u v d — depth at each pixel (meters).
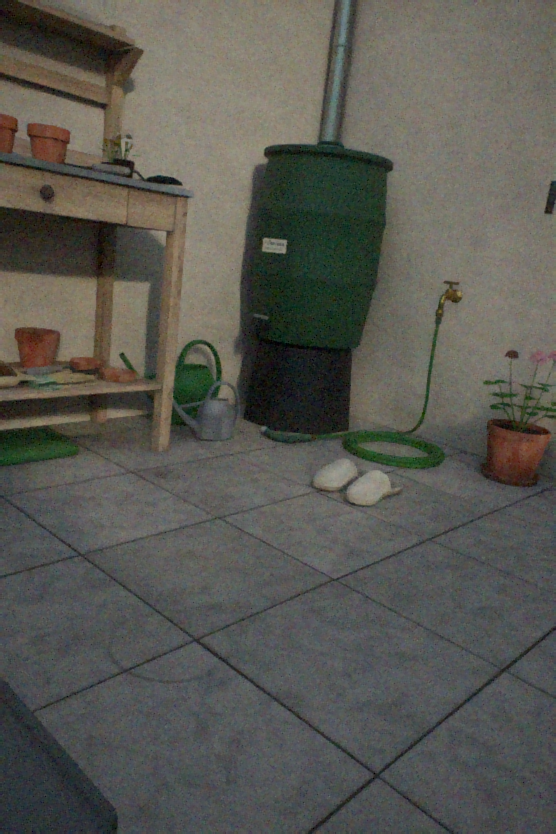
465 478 2.367
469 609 1.434
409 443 2.708
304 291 2.545
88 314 2.414
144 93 2.360
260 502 1.902
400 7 2.763
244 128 2.716
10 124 1.697
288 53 2.785
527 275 2.495
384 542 1.729
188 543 1.586
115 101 2.238
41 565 1.409
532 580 1.614
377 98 2.877
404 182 2.822
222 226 2.759
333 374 2.709
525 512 2.090
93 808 0.178
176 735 0.965
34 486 1.825
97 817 0.175
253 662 1.155
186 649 1.171
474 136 2.590
